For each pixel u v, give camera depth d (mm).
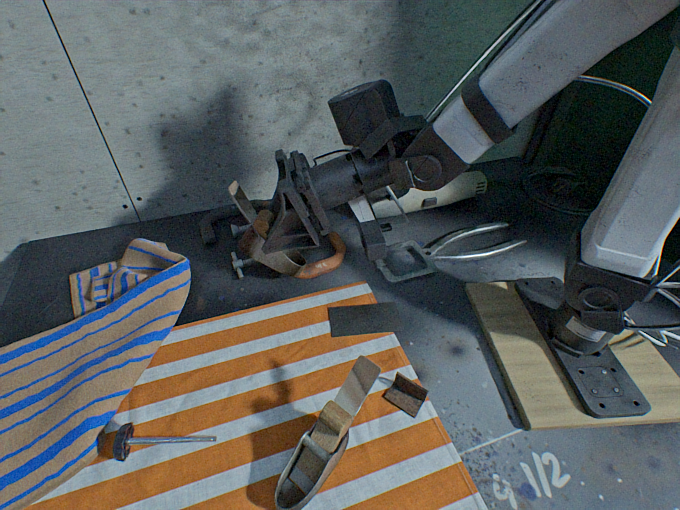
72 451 364
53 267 574
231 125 633
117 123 574
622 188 322
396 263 591
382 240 464
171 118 594
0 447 373
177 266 501
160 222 662
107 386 407
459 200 700
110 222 679
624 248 345
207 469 367
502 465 375
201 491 353
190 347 470
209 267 579
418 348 475
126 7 486
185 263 508
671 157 290
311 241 473
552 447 388
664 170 297
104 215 666
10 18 457
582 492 358
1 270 671
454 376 447
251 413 409
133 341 447
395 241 632
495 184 772
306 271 561
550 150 841
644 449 388
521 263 595
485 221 677
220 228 651
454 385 438
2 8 449
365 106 392
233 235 628
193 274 567
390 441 389
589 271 366
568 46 278
